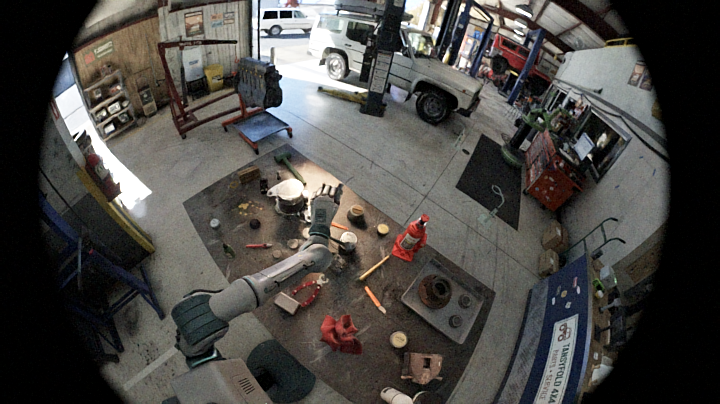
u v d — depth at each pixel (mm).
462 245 2166
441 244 2144
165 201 1889
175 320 223
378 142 3284
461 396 1043
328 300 852
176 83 3221
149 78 2726
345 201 1262
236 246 942
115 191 957
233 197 1141
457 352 718
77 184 603
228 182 1211
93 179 759
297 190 1057
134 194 1818
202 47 3353
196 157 2459
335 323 781
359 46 4040
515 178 3356
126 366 618
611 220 1338
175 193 1997
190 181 2164
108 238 955
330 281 917
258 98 2216
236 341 1197
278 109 3600
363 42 2975
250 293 319
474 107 3693
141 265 1282
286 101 3864
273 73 2012
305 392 1008
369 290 905
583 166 2021
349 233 979
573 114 3144
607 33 1749
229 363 380
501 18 9859
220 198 1118
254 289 335
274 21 9349
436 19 10111
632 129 1177
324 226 573
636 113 1066
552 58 10162
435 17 9999
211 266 1569
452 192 2757
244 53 4340
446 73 3470
